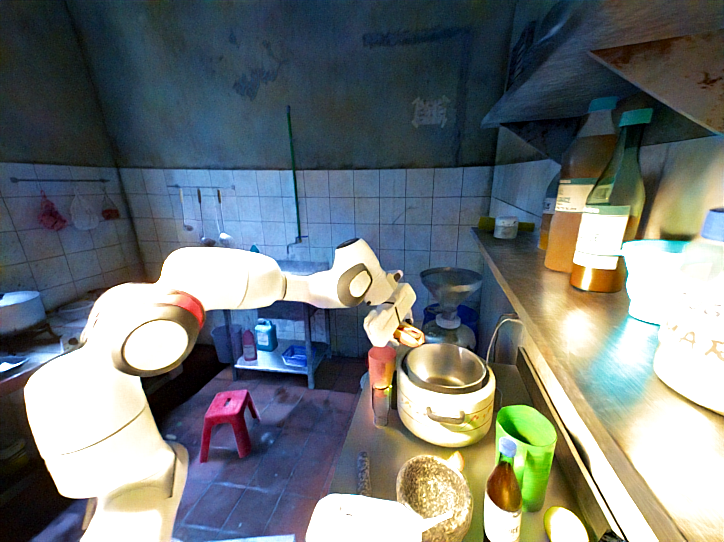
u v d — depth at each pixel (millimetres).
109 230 2753
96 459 479
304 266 2717
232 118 2496
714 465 231
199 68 2442
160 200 2822
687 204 544
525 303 484
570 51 418
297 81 2328
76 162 2527
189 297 498
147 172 2769
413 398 938
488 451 950
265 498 1698
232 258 564
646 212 634
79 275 2562
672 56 411
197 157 2643
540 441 831
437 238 2445
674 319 292
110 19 2474
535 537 749
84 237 2583
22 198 2249
